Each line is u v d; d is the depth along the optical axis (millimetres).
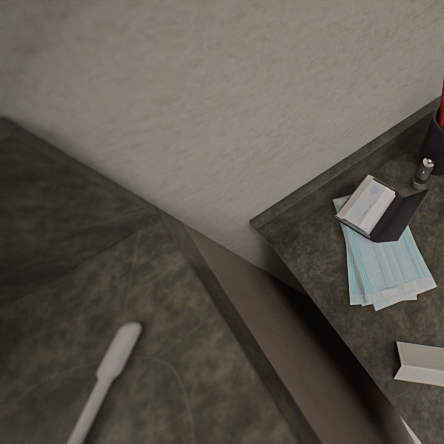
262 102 216
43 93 128
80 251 185
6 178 128
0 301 173
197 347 172
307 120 268
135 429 153
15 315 177
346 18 210
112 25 127
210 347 172
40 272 177
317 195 369
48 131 140
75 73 130
